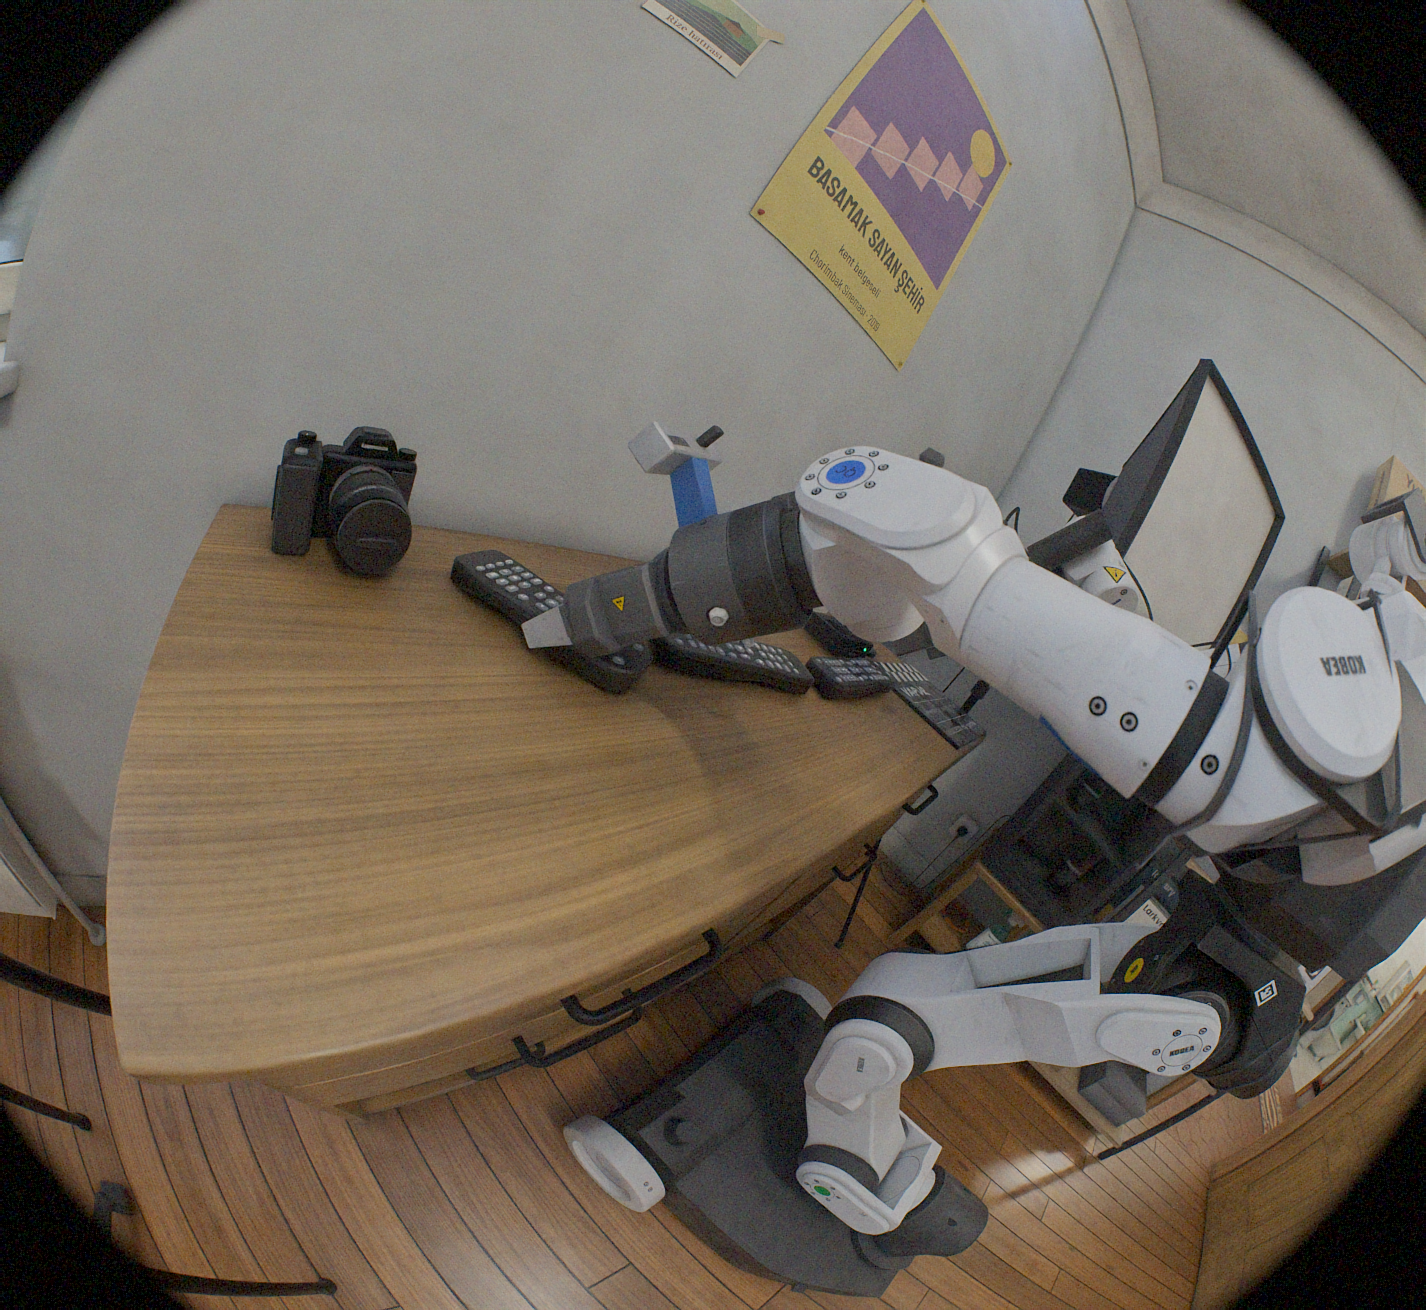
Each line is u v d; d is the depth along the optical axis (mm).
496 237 314
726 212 412
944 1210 319
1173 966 241
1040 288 834
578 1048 307
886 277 593
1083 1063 246
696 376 557
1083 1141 653
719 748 383
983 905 1426
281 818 152
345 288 262
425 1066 228
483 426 443
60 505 140
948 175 485
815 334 610
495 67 174
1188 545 602
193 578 209
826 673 572
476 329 370
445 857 191
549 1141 504
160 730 131
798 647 695
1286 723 74
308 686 218
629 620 317
